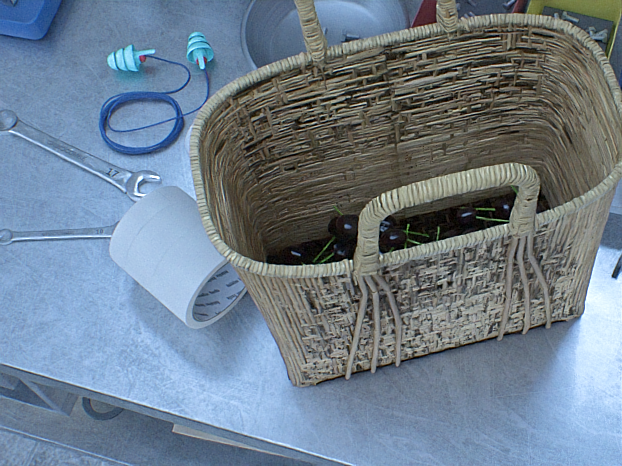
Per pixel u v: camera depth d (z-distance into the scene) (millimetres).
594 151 958
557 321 1109
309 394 1082
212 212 871
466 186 729
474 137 1066
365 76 947
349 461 1052
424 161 1078
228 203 938
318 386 1086
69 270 1144
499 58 970
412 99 990
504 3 1266
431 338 1055
